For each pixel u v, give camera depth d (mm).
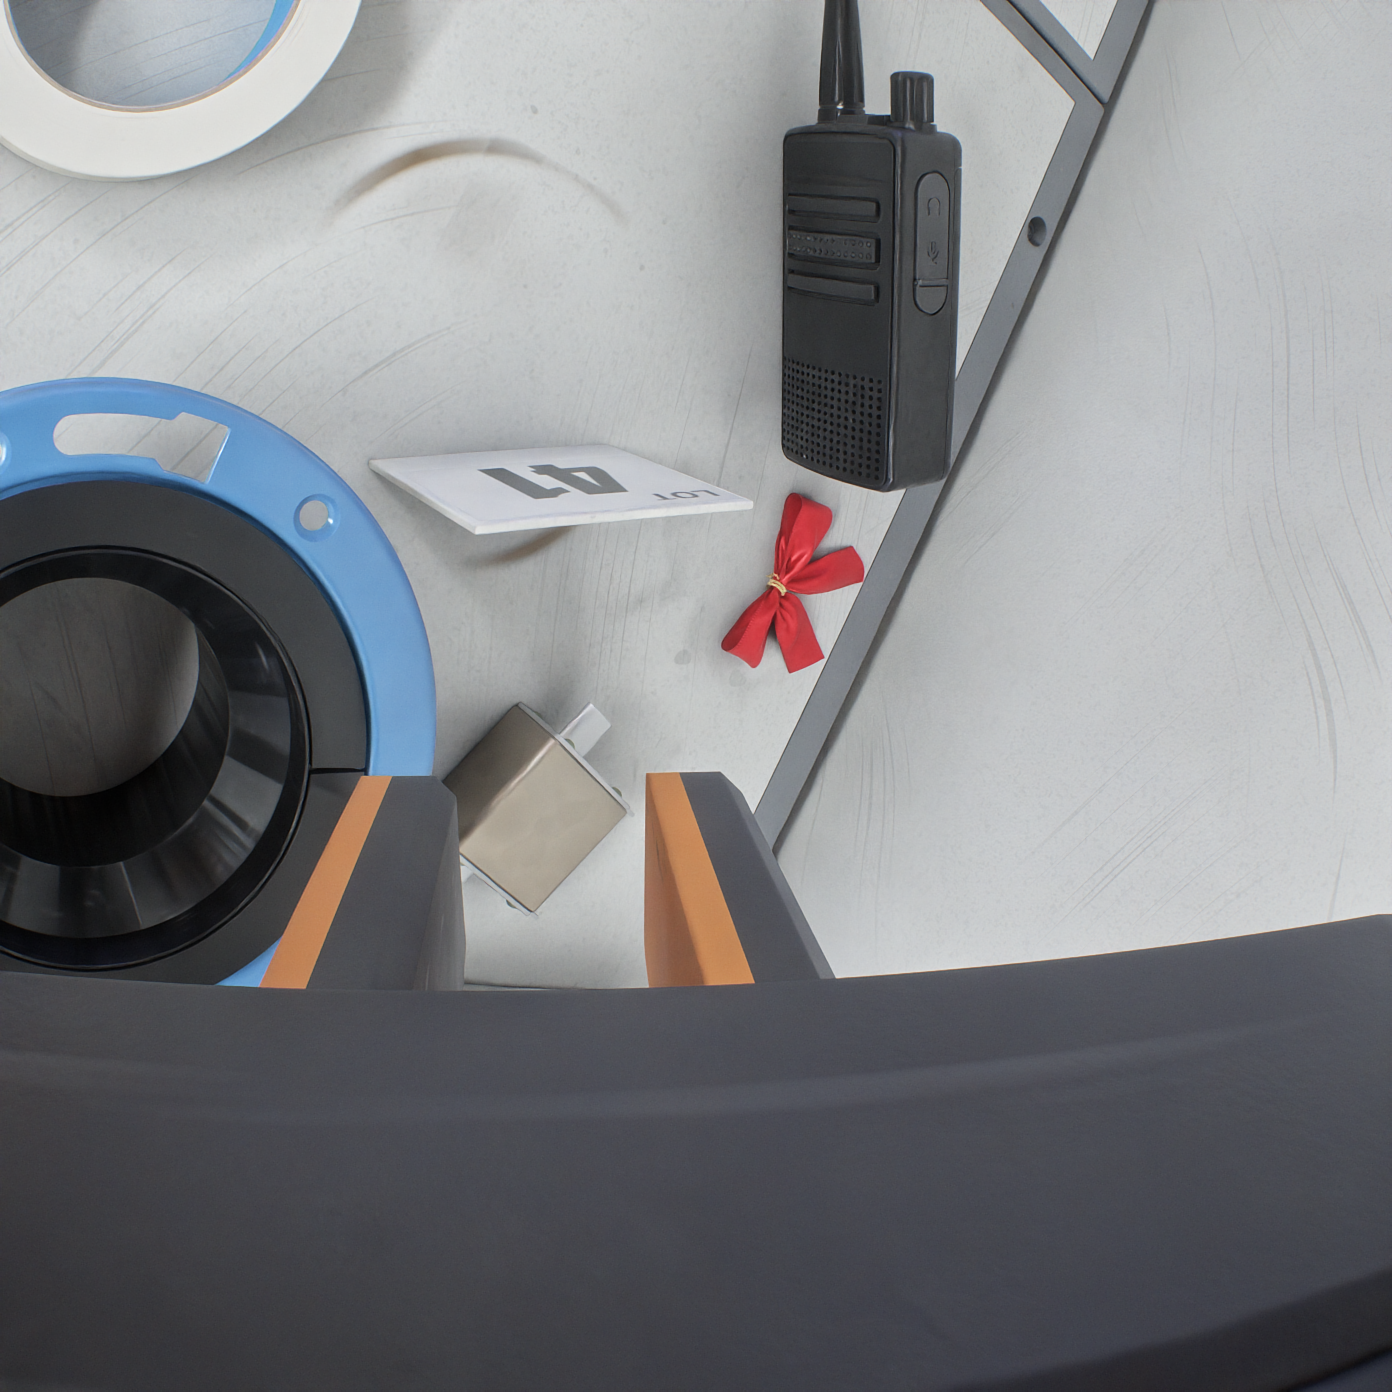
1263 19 428
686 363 371
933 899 461
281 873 274
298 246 287
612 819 383
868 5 356
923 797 479
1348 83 390
